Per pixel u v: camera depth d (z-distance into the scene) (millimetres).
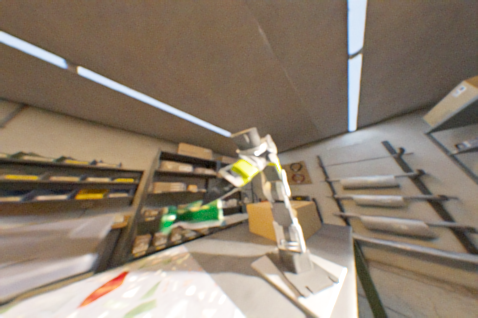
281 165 2497
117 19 574
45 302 246
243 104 1169
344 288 255
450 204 1066
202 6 543
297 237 325
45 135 1084
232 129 1636
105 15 560
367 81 962
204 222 132
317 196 1876
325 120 1498
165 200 1575
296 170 2107
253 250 431
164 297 248
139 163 1519
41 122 1095
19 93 958
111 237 882
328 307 210
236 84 947
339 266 318
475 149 902
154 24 596
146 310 222
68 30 606
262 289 260
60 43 656
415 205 1198
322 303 218
